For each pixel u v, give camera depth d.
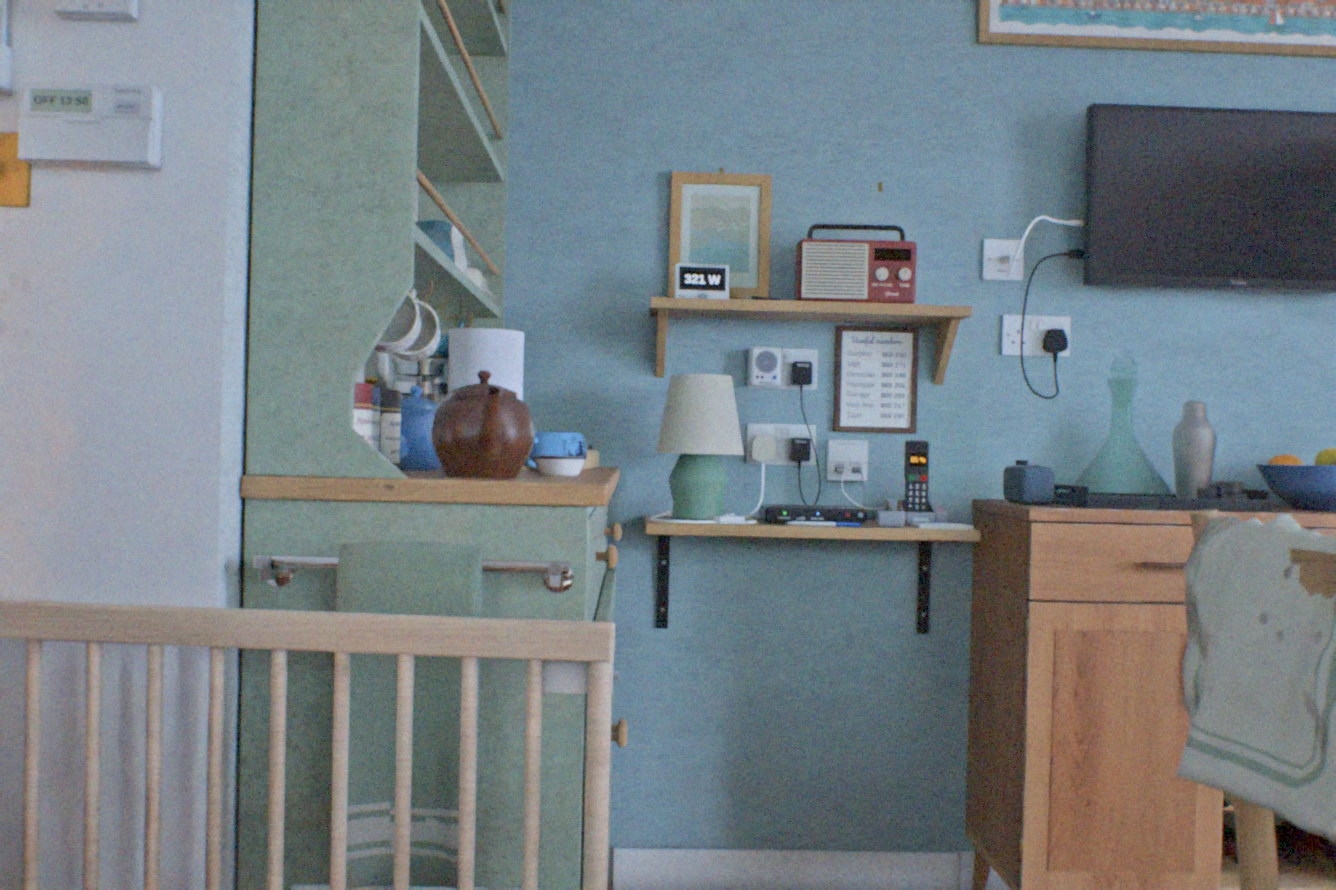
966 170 2.845
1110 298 2.854
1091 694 2.436
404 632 1.425
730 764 2.835
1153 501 2.493
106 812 1.544
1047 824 2.437
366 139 1.629
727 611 2.834
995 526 2.666
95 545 1.542
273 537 1.627
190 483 1.545
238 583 1.629
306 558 1.575
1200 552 1.142
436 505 1.632
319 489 1.618
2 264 1.538
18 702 1.540
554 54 2.820
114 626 1.450
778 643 2.837
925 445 2.682
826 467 2.826
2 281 1.538
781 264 2.835
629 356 2.827
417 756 1.557
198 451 1.545
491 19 2.502
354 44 1.628
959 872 2.838
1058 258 2.850
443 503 1.633
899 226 2.735
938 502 2.707
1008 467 2.675
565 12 2.821
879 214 2.840
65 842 1.542
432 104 2.114
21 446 1.540
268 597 1.627
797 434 2.828
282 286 1.626
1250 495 2.575
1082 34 2.840
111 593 1.543
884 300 2.701
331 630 1.431
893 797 2.845
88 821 1.456
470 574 1.562
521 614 1.635
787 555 2.837
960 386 2.846
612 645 1.410
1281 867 2.594
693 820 2.834
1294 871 2.570
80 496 1.542
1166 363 2.857
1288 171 2.761
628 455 2.827
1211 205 2.756
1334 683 0.929
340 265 1.628
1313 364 2.866
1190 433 2.658
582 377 2.824
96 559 1.542
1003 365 2.848
